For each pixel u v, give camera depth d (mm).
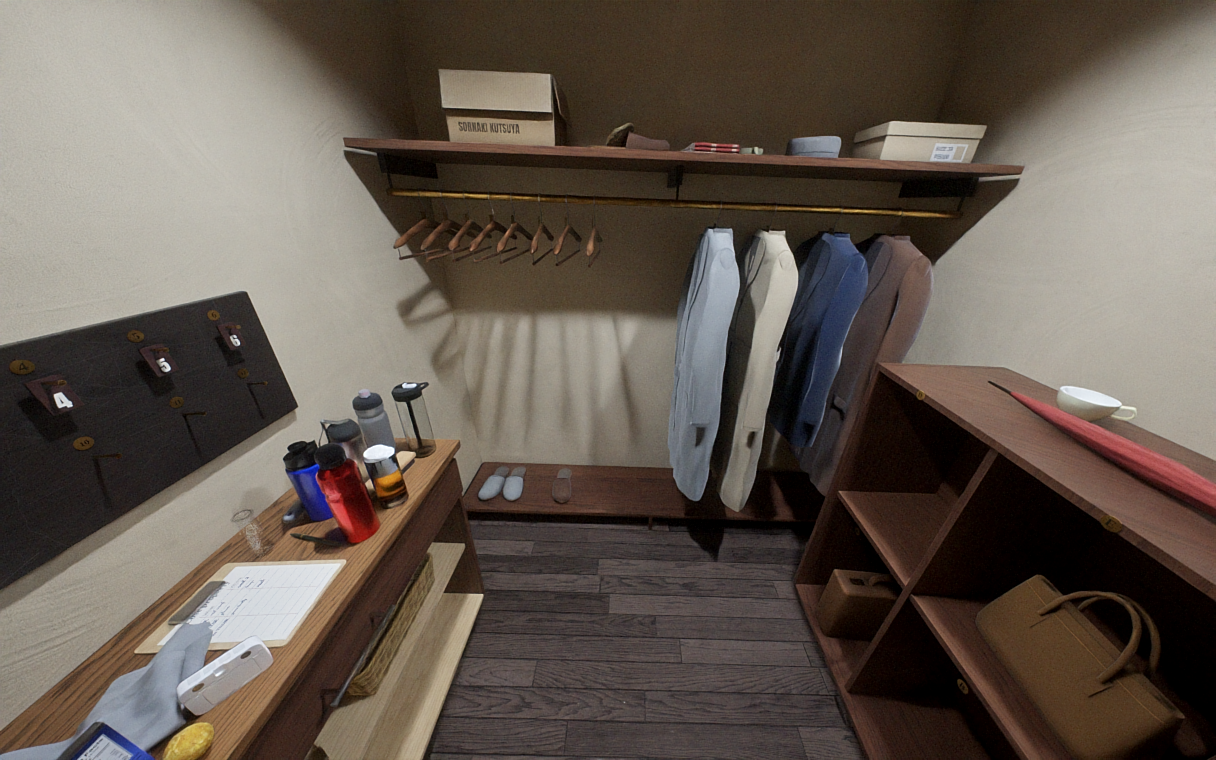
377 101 1237
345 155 1109
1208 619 724
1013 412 879
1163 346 807
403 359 1432
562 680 1328
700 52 1353
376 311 1269
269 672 595
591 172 1534
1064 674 736
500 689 1297
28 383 515
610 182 1551
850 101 1417
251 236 843
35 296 540
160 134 675
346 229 1123
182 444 711
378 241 1267
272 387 888
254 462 869
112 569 632
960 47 1340
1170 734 622
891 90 1400
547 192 1570
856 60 1360
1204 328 751
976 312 1245
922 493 1366
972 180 1227
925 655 1147
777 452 2207
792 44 1340
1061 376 995
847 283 1174
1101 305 916
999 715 766
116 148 619
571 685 1316
